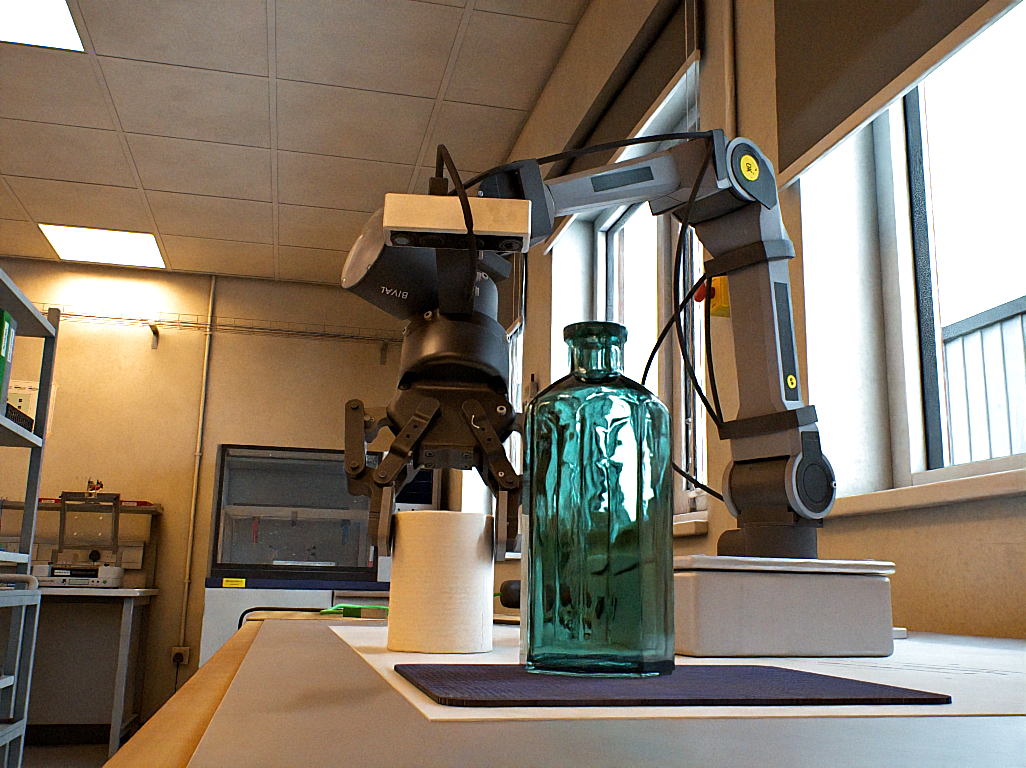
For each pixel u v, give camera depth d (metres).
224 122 3.849
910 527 1.286
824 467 0.875
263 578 4.680
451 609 0.561
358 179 4.364
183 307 5.696
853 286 1.621
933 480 1.467
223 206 4.706
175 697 0.343
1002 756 0.237
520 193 0.726
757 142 1.805
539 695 0.324
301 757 0.216
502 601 1.397
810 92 1.585
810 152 1.555
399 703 0.320
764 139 1.778
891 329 1.596
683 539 2.019
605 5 2.834
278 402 5.715
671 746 0.242
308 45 3.288
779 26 1.714
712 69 2.034
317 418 5.748
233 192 4.537
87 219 4.913
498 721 0.281
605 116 2.696
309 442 5.711
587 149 0.751
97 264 5.611
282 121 3.831
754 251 0.894
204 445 5.574
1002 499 1.124
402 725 0.269
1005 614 1.107
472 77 3.471
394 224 0.597
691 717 0.296
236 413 5.648
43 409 3.483
